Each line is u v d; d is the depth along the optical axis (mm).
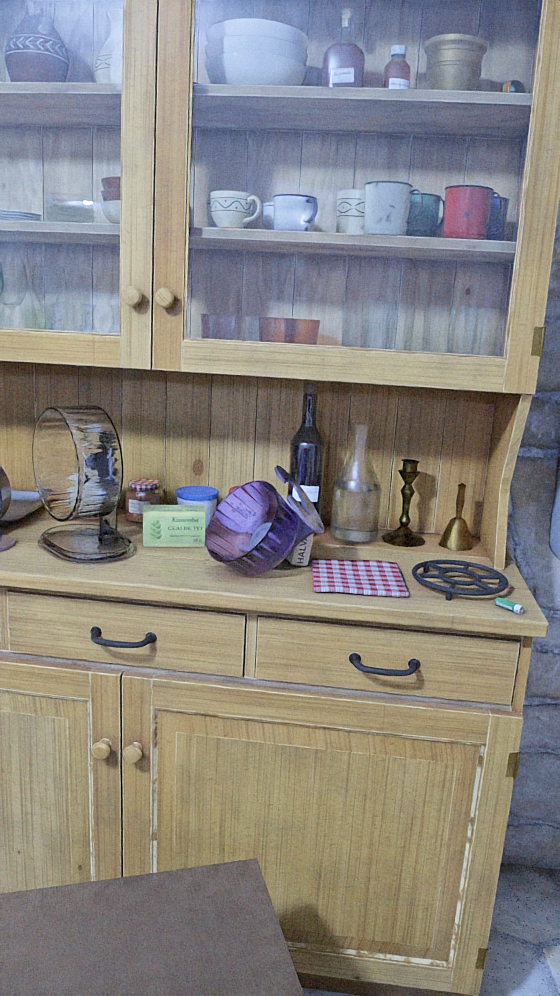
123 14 1210
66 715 1342
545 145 1180
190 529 1446
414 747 1278
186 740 1322
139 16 1205
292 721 1287
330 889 1361
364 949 1393
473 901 1331
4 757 1378
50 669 1320
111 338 1337
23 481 1729
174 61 1215
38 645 1328
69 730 1348
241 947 1036
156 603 1288
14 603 1314
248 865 1196
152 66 1221
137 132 1248
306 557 1368
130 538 1489
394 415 1592
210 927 1068
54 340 1350
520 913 1695
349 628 1250
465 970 1369
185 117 1234
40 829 1407
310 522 1240
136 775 1351
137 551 1413
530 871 1831
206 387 1626
